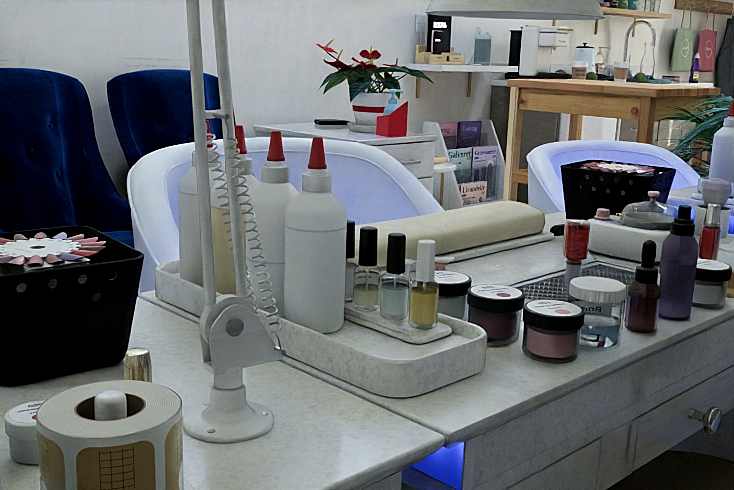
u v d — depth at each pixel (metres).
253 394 0.686
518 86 3.540
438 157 3.982
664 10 5.786
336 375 0.723
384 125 3.255
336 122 3.644
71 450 0.454
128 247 0.748
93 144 2.934
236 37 3.432
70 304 0.689
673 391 0.923
